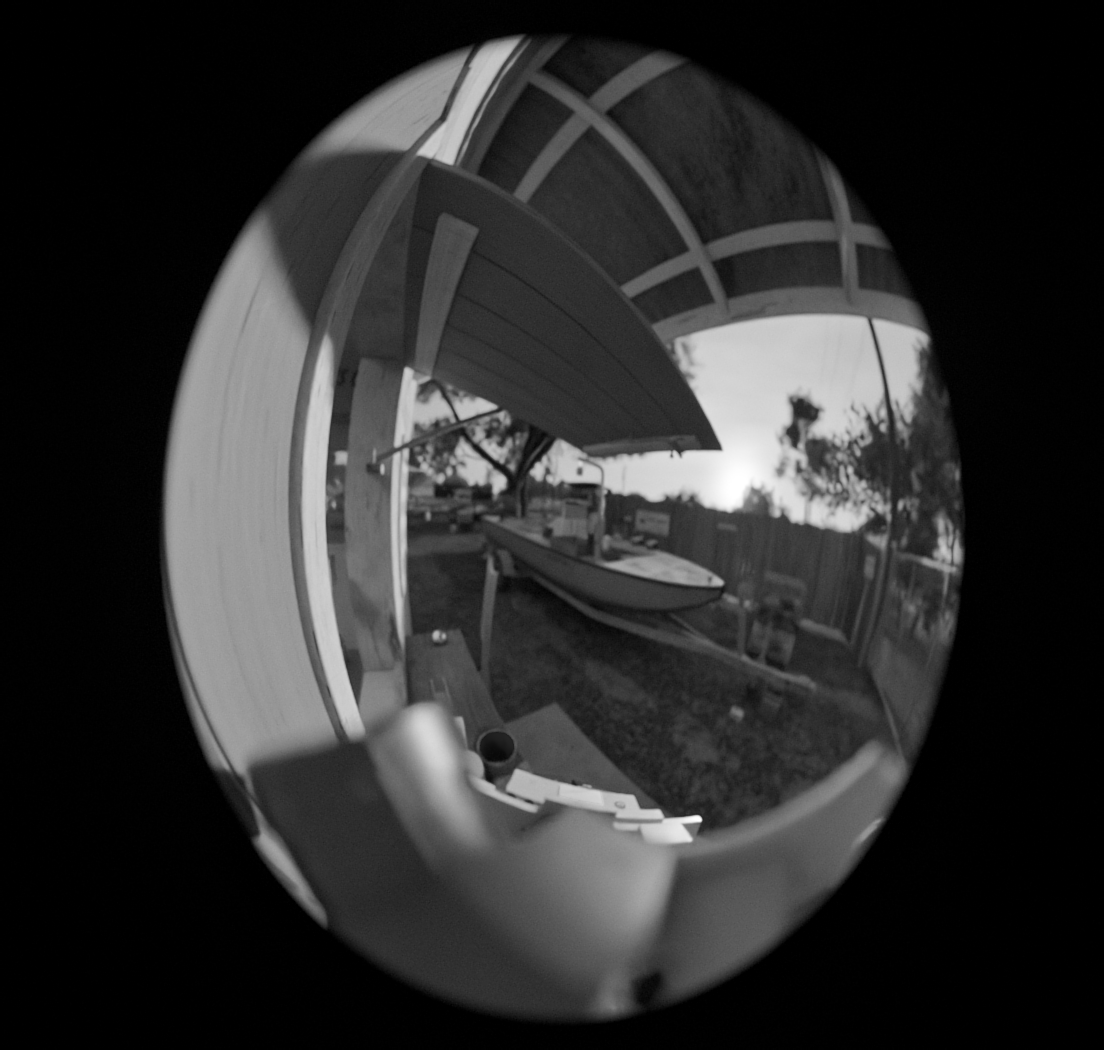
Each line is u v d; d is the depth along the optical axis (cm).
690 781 109.8
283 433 6.6
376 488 67.5
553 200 51.8
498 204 17.9
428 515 1198.3
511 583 478.6
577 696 204.6
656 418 67.2
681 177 29.1
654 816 9.4
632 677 233.3
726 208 30.7
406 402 92.8
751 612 382.8
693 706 182.7
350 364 121.4
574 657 266.0
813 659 194.2
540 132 24.0
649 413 66.0
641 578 226.8
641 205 45.0
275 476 6.3
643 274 72.8
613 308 34.5
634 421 74.1
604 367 52.5
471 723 63.7
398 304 38.5
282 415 6.1
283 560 7.4
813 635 251.9
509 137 25.2
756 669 166.3
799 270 30.1
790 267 32.0
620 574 239.8
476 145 23.2
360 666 68.3
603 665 253.9
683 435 70.3
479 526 995.8
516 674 226.0
